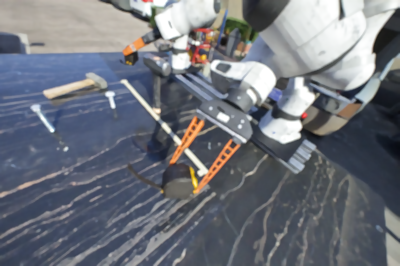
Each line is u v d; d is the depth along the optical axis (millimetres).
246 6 190
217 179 514
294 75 245
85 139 530
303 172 618
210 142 645
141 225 371
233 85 274
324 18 166
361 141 2475
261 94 255
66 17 4846
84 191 404
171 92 907
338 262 396
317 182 591
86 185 416
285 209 480
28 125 528
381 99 4217
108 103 707
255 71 247
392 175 1959
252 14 188
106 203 393
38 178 406
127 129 605
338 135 2478
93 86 789
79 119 595
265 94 263
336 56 187
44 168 429
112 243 335
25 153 451
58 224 342
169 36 429
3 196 361
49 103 631
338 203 536
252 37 6042
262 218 444
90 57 1053
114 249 329
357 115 3314
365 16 368
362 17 172
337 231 458
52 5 5816
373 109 3840
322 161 694
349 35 173
